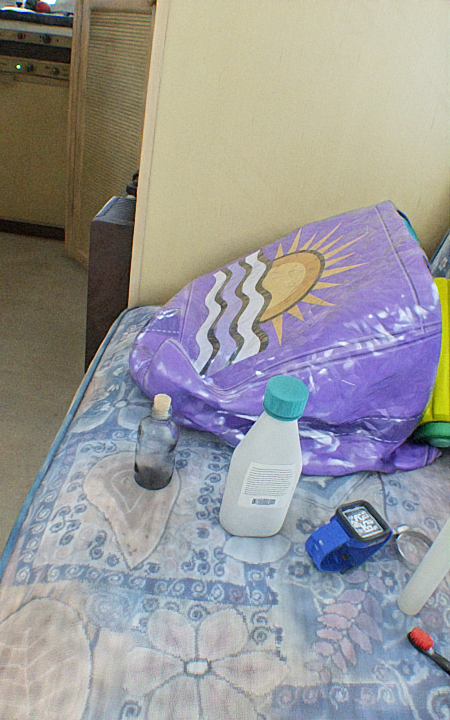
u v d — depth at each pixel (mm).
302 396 370
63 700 313
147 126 739
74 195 1939
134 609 377
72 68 1721
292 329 531
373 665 364
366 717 331
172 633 367
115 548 418
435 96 713
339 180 784
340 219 678
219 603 394
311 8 655
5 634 352
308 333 500
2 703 305
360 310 479
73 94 1768
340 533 403
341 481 535
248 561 431
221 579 412
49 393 1312
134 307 870
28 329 1563
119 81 1541
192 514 464
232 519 439
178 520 456
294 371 482
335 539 399
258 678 349
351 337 473
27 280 1856
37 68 1850
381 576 435
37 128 1971
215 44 681
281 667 358
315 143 754
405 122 735
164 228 828
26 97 1906
